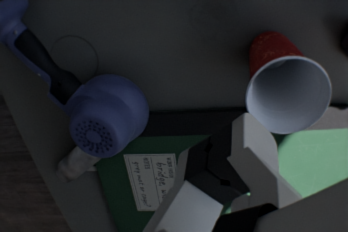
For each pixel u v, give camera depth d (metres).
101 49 0.399
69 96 0.364
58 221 1.842
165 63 0.400
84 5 0.371
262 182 0.075
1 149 1.581
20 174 1.662
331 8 0.337
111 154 0.363
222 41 0.377
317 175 0.456
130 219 0.552
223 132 0.105
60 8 0.375
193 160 0.108
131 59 0.403
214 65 0.394
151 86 0.420
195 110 0.427
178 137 0.446
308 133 0.419
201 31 0.373
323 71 0.266
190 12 0.363
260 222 0.058
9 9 0.324
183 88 0.416
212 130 0.433
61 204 0.570
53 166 0.519
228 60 0.389
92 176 0.519
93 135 0.354
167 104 0.431
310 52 0.370
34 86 0.440
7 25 0.334
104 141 0.355
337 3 0.333
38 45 0.350
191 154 0.112
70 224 0.600
